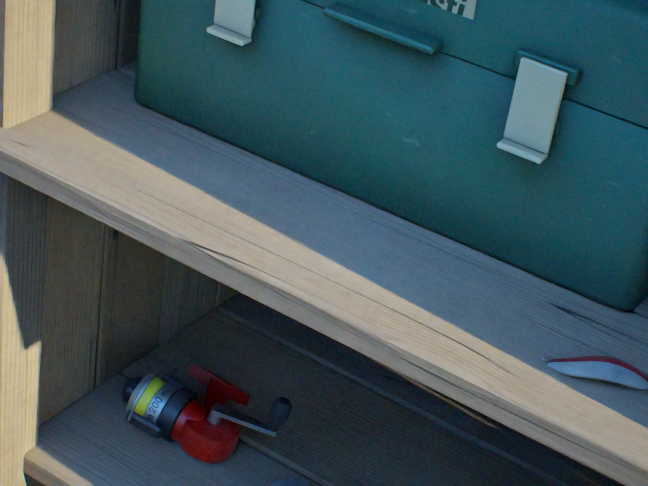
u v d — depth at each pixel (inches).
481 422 50.87
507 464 49.08
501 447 49.82
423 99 35.95
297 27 37.18
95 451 46.76
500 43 34.27
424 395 51.76
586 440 31.07
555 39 33.52
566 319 34.81
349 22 35.50
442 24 34.91
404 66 35.88
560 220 35.16
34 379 45.03
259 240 35.98
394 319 33.80
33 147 38.43
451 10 34.67
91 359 48.73
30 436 46.13
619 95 33.11
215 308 54.99
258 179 38.62
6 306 42.27
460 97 35.35
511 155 35.20
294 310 34.47
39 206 41.72
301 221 37.05
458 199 36.53
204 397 48.70
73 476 45.60
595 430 31.20
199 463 46.95
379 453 48.64
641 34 32.41
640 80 32.74
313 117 38.01
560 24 33.34
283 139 38.84
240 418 46.76
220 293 54.73
